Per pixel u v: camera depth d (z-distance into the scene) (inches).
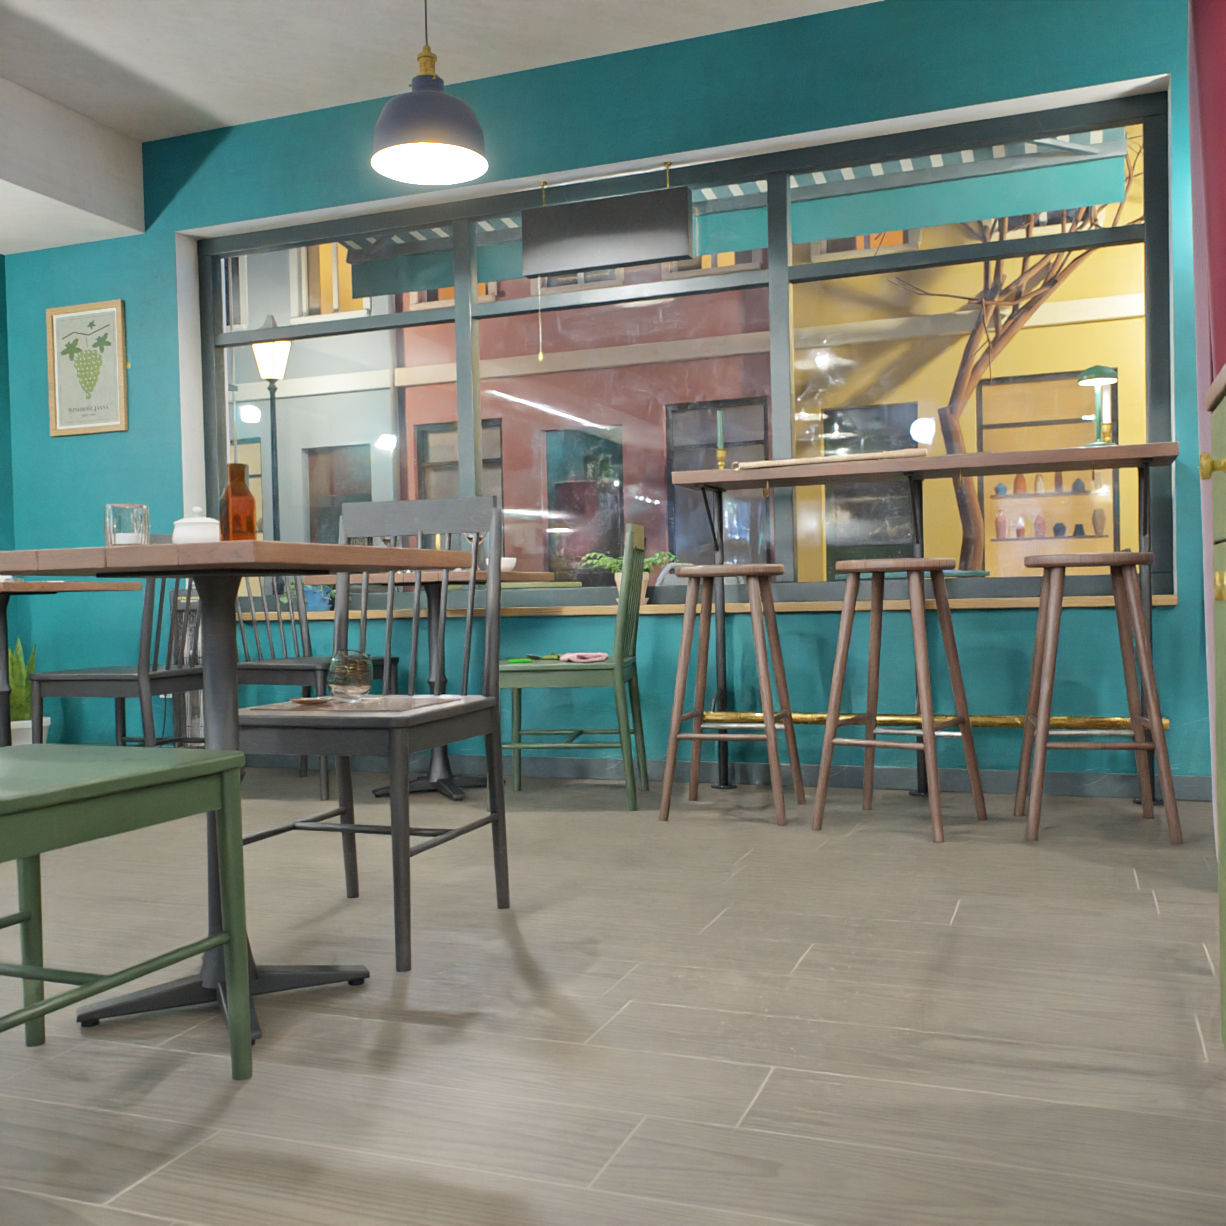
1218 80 100.07
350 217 190.11
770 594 145.25
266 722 88.16
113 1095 65.10
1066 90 148.12
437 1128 60.01
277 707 92.83
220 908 78.32
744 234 208.77
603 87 169.17
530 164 173.37
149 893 110.27
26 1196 54.27
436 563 81.29
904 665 156.53
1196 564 144.25
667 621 167.77
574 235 173.22
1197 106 105.41
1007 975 81.49
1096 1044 69.03
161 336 197.14
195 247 200.22
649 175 172.54
